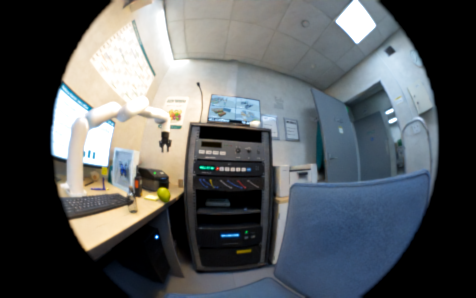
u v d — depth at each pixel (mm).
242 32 988
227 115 953
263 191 719
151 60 745
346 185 171
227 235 578
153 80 939
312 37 886
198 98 1213
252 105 1039
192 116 1146
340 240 118
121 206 187
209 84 1294
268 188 732
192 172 641
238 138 1012
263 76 1553
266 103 1422
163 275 181
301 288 91
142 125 916
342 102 1453
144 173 525
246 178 712
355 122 2022
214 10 626
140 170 525
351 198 145
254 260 549
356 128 1997
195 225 552
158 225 406
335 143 1158
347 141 1230
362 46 582
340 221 144
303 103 1625
